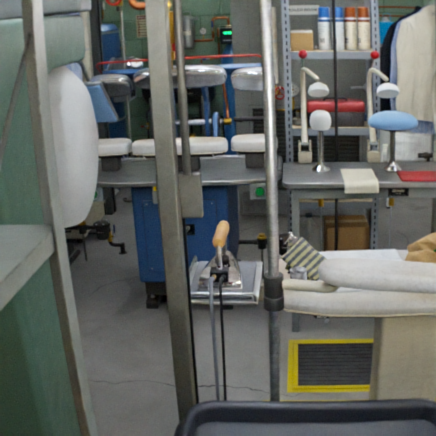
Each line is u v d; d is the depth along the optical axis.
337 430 1.376
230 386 2.746
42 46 0.786
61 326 0.927
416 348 1.609
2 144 0.845
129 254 4.326
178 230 1.335
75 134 1.391
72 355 0.942
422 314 1.465
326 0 4.289
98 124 4.951
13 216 1.096
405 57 3.249
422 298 1.467
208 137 3.259
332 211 4.791
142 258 3.351
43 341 1.219
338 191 2.920
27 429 1.225
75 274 4.031
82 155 1.416
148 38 1.210
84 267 4.138
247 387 2.731
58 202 0.854
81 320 3.412
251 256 4.188
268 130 1.265
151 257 3.338
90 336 3.235
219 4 6.643
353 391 2.640
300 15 4.373
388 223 4.659
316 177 2.984
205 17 6.706
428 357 1.614
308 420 1.365
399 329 1.596
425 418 1.327
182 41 1.228
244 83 3.252
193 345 1.517
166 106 1.251
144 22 6.792
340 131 3.381
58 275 0.899
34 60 0.767
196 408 1.365
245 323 3.306
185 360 1.437
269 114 1.254
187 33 6.552
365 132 3.367
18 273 0.730
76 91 1.386
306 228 3.735
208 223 3.240
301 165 3.216
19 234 0.836
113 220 5.048
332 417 1.355
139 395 2.704
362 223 3.661
